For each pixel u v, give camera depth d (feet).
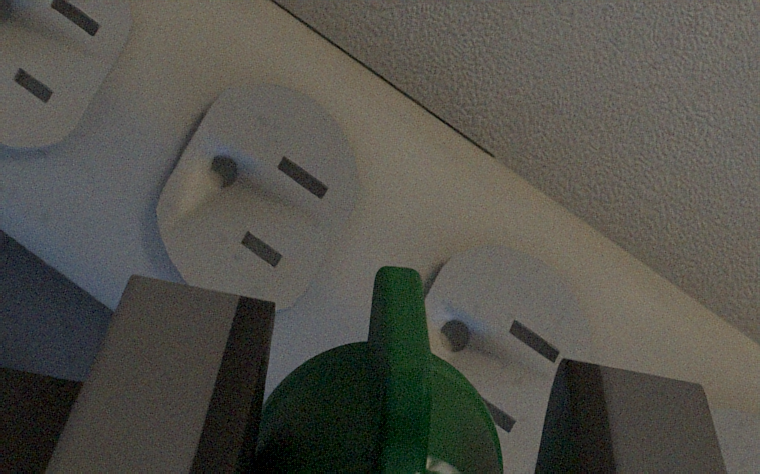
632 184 1.197
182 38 1.086
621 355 1.093
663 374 1.094
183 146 1.078
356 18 1.190
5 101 1.061
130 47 1.082
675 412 0.292
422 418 0.285
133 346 0.266
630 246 1.191
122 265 1.065
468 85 1.193
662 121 1.205
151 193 1.072
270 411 0.316
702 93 1.210
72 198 1.066
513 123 1.193
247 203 1.070
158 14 1.086
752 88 1.215
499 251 1.084
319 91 1.092
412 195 1.090
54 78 1.066
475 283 1.080
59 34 1.070
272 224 1.070
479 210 1.094
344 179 1.079
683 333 1.099
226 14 1.091
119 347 0.264
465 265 1.081
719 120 1.209
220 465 0.241
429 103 1.188
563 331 1.082
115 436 0.240
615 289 1.097
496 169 1.109
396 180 1.090
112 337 0.267
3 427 0.265
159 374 0.260
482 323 1.077
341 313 1.076
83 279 1.072
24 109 1.062
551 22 1.205
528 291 1.083
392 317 0.297
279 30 1.095
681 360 1.097
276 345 1.069
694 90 1.210
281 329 1.071
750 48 1.218
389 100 1.102
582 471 0.265
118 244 1.066
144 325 0.273
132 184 1.072
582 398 0.288
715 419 1.086
